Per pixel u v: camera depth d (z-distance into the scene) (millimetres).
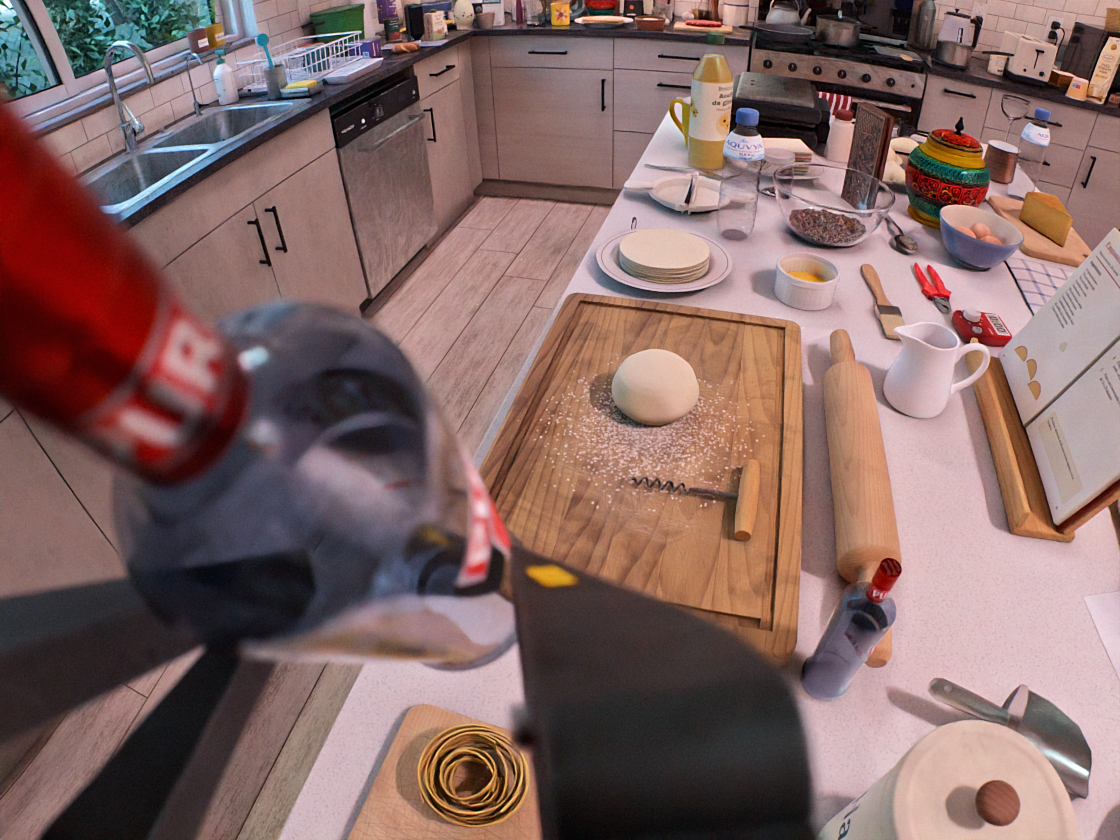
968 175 970
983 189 987
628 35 2580
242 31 2163
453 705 461
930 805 257
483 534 89
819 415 697
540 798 73
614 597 74
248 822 1109
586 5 2812
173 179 1398
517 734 51
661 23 2565
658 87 2725
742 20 2720
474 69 2875
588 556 530
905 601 515
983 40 2585
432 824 379
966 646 477
